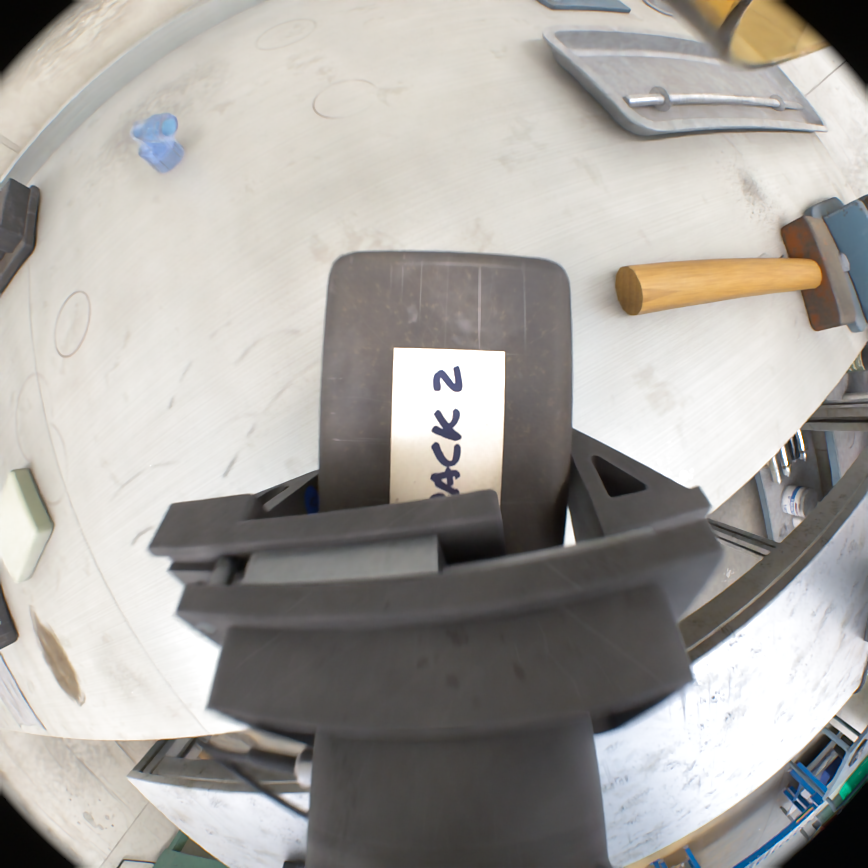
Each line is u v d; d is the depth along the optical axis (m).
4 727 0.237
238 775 0.064
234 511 0.080
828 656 0.185
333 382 0.103
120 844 0.400
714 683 0.186
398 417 0.101
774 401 0.209
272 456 0.214
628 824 0.191
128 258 0.212
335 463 0.103
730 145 0.204
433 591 0.056
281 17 0.205
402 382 0.101
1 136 0.119
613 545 0.054
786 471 0.931
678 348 0.210
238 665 0.053
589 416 0.211
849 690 0.186
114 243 0.212
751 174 0.204
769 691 0.186
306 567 0.067
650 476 0.093
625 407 0.211
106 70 0.165
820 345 0.207
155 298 0.212
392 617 0.054
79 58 0.124
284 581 0.065
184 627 0.217
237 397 0.213
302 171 0.210
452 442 0.101
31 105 0.124
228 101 0.208
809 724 0.187
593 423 0.211
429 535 0.068
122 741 0.842
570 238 0.209
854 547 0.183
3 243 0.170
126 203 0.211
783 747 0.188
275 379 0.213
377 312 0.101
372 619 0.054
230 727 0.219
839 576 0.184
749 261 0.179
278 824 0.193
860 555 0.183
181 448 0.214
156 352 0.213
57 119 0.171
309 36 0.206
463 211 0.209
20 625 0.223
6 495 0.190
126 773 0.732
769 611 0.185
